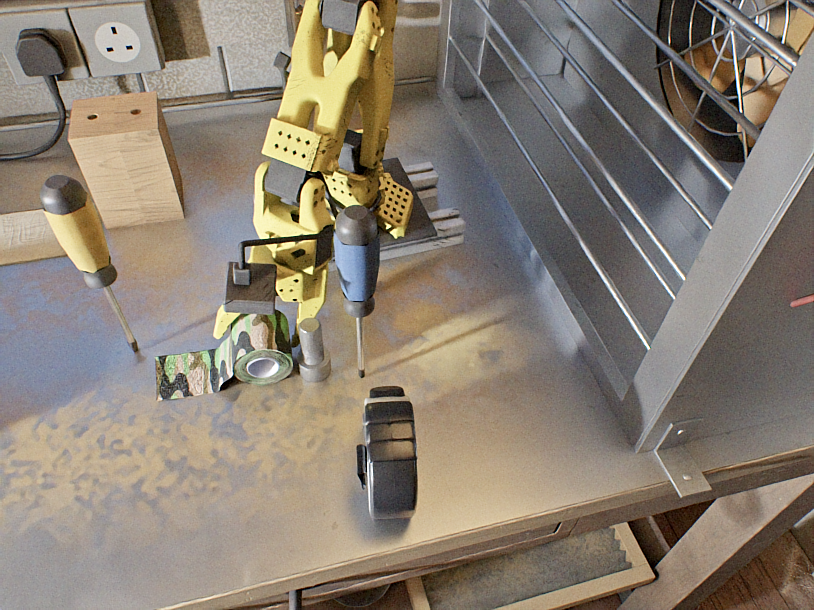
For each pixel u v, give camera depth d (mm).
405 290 673
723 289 409
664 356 486
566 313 638
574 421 574
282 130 491
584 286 682
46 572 480
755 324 436
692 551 977
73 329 630
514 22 884
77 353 611
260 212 522
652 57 750
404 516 485
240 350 559
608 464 547
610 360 592
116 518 508
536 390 595
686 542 988
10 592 471
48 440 551
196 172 793
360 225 444
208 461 541
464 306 660
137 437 555
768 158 355
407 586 1073
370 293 501
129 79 859
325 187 536
